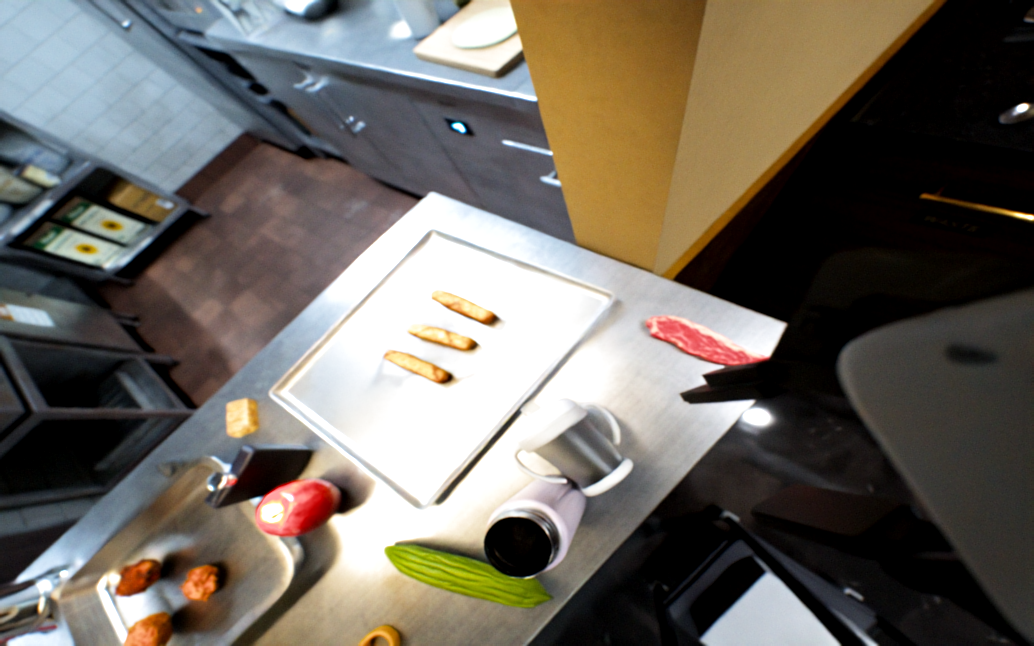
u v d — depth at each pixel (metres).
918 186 0.566
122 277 2.437
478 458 0.407
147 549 0.478
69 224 2.020
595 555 0.345
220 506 0.381
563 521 0.254
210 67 1.703
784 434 1.153
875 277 0.083
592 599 1.134
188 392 1.904
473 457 0.391
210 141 2.381
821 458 1.107
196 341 2.025
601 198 0.339
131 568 0.435
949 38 0.517
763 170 0.489
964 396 0.062
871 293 0.085
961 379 0.062
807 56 0.291
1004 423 0.059
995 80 0.480
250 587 0.422
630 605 1.104
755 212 0.638
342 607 0.389
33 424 1.203
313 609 0.396
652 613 1.083
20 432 1.192
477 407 0.424
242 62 1.336
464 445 0.412
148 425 1.596
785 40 0.237
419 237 0.547
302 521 0.368
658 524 1.157
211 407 0.537
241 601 0.419
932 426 0.067
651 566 1.124
